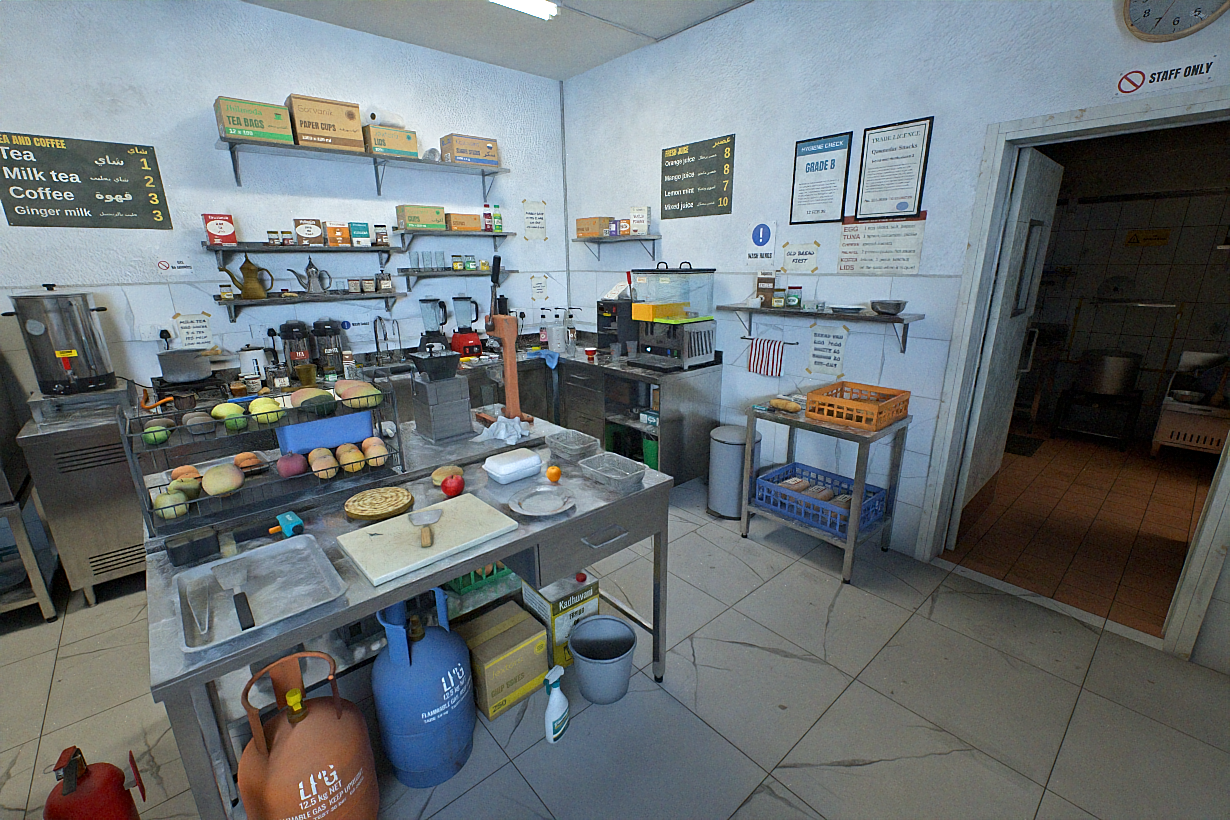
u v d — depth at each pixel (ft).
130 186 9.100
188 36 9.201
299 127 9.861
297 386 10.223
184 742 3.335
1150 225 14.554
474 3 9.748
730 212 10.960
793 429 10.636
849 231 9.238
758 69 9.913
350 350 11.987
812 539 10.168
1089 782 5.434
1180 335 14.535
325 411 5.359
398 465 5.985
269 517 5.159
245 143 9.324
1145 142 13.637
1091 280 15.674
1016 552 9.637
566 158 14.556
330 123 10.153
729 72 10.371
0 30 7.865
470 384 11.914
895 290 8.869
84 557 8.180
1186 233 14.088
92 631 7.866
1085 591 8.502
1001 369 9.394
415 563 4.249
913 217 8.428
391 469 6.078
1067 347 16.387
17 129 8.164
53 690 6.782
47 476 7.726
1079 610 8.052
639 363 11.499
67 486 7.889
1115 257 15.196
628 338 12.991
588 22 10.589
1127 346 15.371
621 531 5.638
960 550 9.726
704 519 10.999
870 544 9.966
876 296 9.118
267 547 4.509
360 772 4.571
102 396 9.383
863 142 8.756
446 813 5.210
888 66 8.303
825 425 8.521
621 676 6.360
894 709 6.338
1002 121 7.389
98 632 7.843
